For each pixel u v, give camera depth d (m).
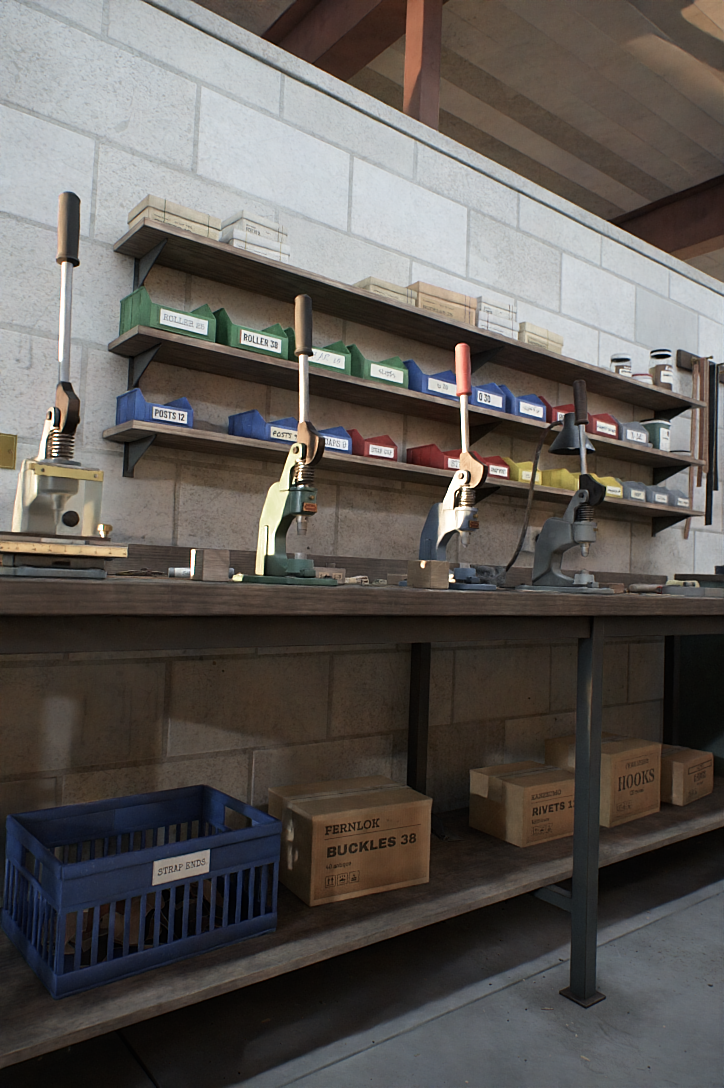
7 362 1.535
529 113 3.465
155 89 1.738
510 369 2.463
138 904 1.340
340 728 2.023
